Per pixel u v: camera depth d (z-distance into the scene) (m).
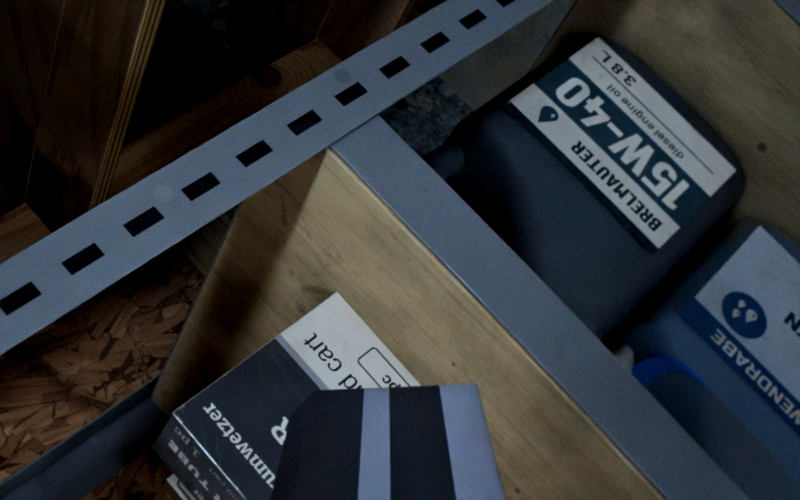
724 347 0.813
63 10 0.812
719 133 0.917
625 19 0.938
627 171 0.856
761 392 0.796
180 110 1.215
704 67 0.900
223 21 1.246
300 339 0.676
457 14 0.723
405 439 0.082
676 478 0.575
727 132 0.910
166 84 1.230
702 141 0.895
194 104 1.228
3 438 1.061
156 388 0.949
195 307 0.837
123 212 0.586
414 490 0.073
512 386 0.618
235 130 0.631
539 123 0.861
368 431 0.085
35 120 0.920
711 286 0.844
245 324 0.796
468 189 0.890
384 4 1.099
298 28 1.207
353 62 0.679
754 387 0.797
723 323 0.826
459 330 0.631
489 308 0.608
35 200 0.988
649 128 0.888
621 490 0.589
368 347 0.684
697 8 0.880
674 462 0.580
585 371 0.599
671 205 0.848
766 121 0.877
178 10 1.240
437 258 0.621
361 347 0.682
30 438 1.067
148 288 1.184
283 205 0.699
